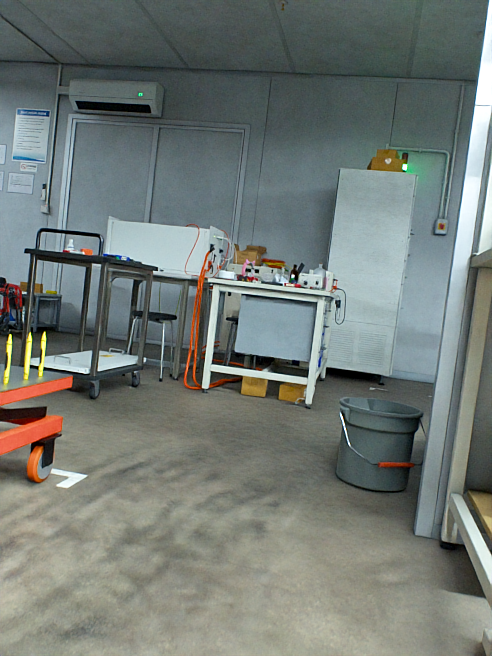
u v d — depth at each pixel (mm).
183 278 4182
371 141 5980
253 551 1558
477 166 1732
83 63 6548
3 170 6827
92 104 6393
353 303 5327
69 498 1774
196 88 6329
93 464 2120
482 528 1766
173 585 1332
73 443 2353
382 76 5917
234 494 1981
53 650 1054
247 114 6227
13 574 1298
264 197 6222
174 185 6417
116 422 2780
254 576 1420
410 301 5959
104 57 6295
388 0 4455
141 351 3753
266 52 5669
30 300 3243
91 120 6575
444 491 1784
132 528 1612
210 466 2263
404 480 2233
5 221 6845
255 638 1164
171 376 4369
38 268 6782
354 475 2220
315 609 1301
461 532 1489
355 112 6002
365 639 1207
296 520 1814
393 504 2072
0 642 1059
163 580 1349
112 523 1630
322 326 3717
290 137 6144
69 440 2388
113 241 4458
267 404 3707
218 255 4583
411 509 2042
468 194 1740
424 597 1416
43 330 6613
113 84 6280
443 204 5862
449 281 1772
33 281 3246
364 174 5267
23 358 3263
